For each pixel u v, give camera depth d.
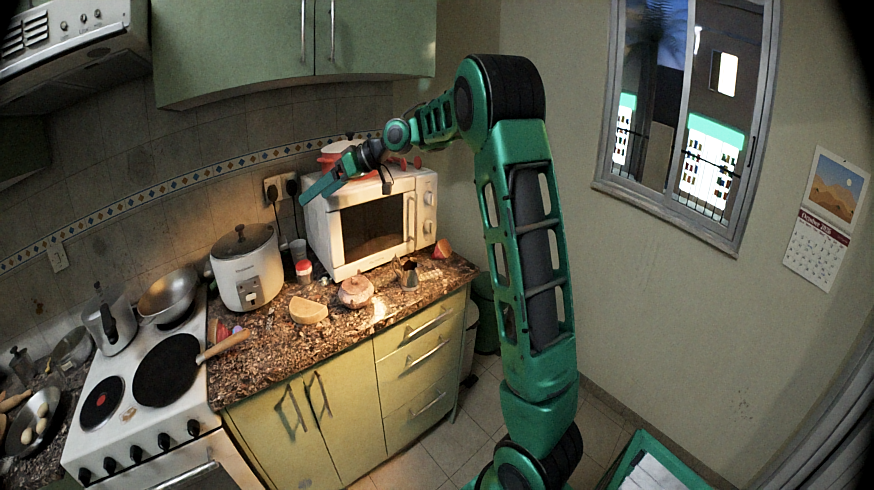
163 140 0.623
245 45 0.523
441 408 1.323
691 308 0.991
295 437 0.758
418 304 0.882
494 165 0.297
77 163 0.386
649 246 1.146
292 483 0.808
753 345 0.700
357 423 0.938
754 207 0.637
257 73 0.577
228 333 0.655
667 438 1.150
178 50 0.402
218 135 0.772
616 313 1.383
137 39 0.281
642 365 1.279
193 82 0.464
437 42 1.261
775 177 0.522
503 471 0.365
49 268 0.357
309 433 0.795
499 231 0.317
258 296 0.746
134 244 0.633
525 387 0.315
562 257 0.323
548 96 1.402
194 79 0.462
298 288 0.897
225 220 0.895
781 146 0.467
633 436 0.355
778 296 0.575
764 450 0.605
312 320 0.752
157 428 0.405
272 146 0.938
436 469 1.267
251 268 0.716
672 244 1.035
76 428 0.270
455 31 1.301
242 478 0.617
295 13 0.575
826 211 0.329
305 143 1.029
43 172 0.283
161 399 0.435
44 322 0.351
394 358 0.954
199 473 0.454
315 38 0.645
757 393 0.674
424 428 1.284
